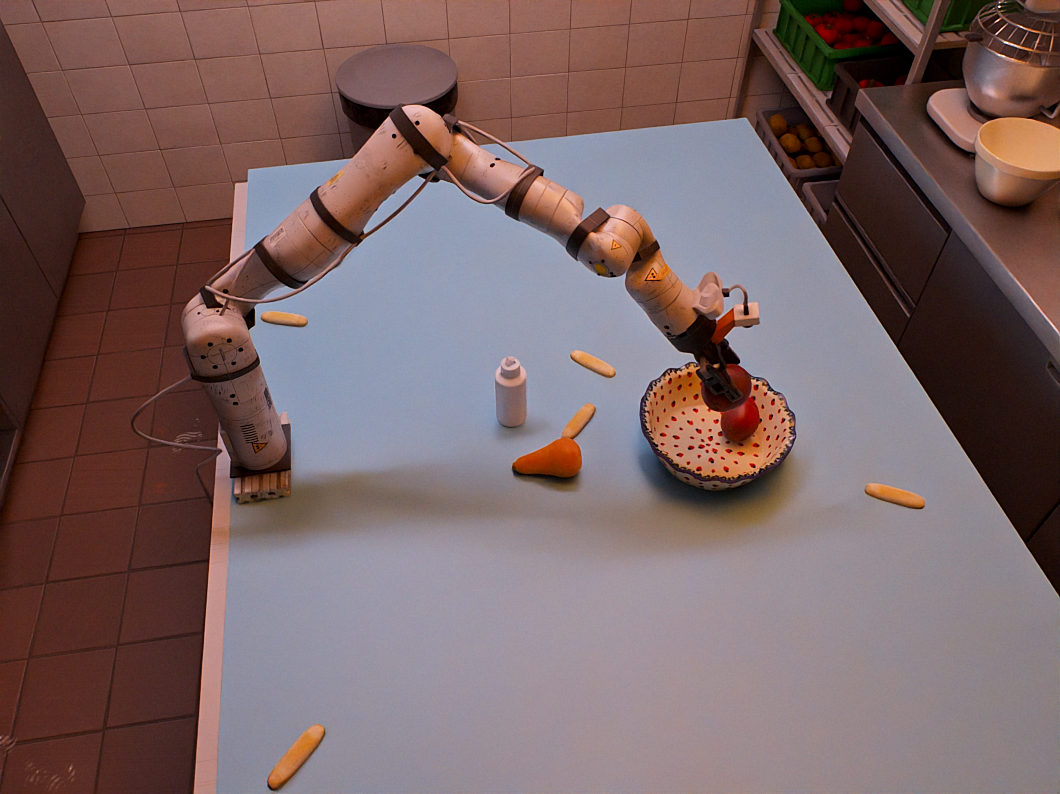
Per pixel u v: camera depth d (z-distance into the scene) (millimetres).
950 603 1353
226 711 1246
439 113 2602
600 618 1339
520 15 2797
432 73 2595
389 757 1202
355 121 2606
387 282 1861
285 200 2057
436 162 1191
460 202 2048
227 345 1265
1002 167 1651
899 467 1528
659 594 1366
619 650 1304
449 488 1503
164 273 2989
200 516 2328
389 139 1178
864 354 1711
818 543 1426
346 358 1711
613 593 1367
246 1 2631
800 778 1181
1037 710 1241
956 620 1334
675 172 2124
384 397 1643
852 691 1261
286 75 2822
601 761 1197
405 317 1788
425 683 1272
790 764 1193
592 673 1281
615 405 1627
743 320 1276
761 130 3120
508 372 1495
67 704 1990
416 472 1526
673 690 1263
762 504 1477
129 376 2670
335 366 1697
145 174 3006
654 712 1242
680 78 3060
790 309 1798
